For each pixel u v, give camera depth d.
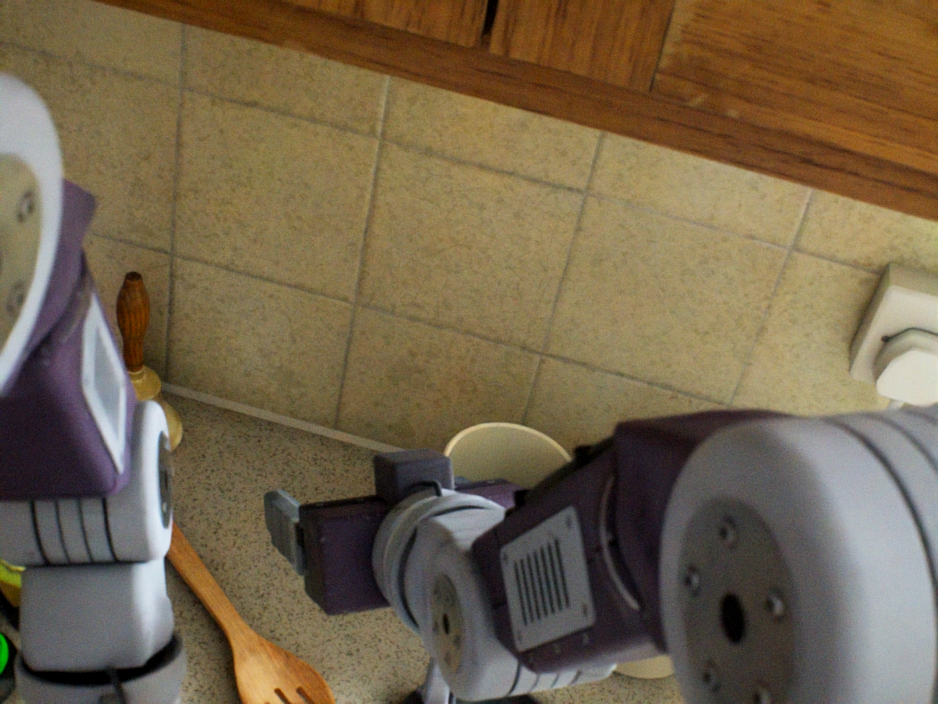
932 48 0.543
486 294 1.052
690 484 0.338
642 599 0.399
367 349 1.109
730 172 0.948
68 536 0.525
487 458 1.051
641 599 0.405
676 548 0.347
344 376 1.131
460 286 1.053
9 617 0.559
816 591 0.287
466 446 1.029
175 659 0.559
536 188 0.987
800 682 0.295
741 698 0.318
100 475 0.467
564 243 1.010
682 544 0.343
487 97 0.622
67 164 1.056
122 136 1.030
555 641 0.472
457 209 1.011
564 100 0.615
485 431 1.030
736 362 1.044
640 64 0.573
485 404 1.119
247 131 1.006
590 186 0.977
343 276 1.069
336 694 0.976
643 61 0.572
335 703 0.949
